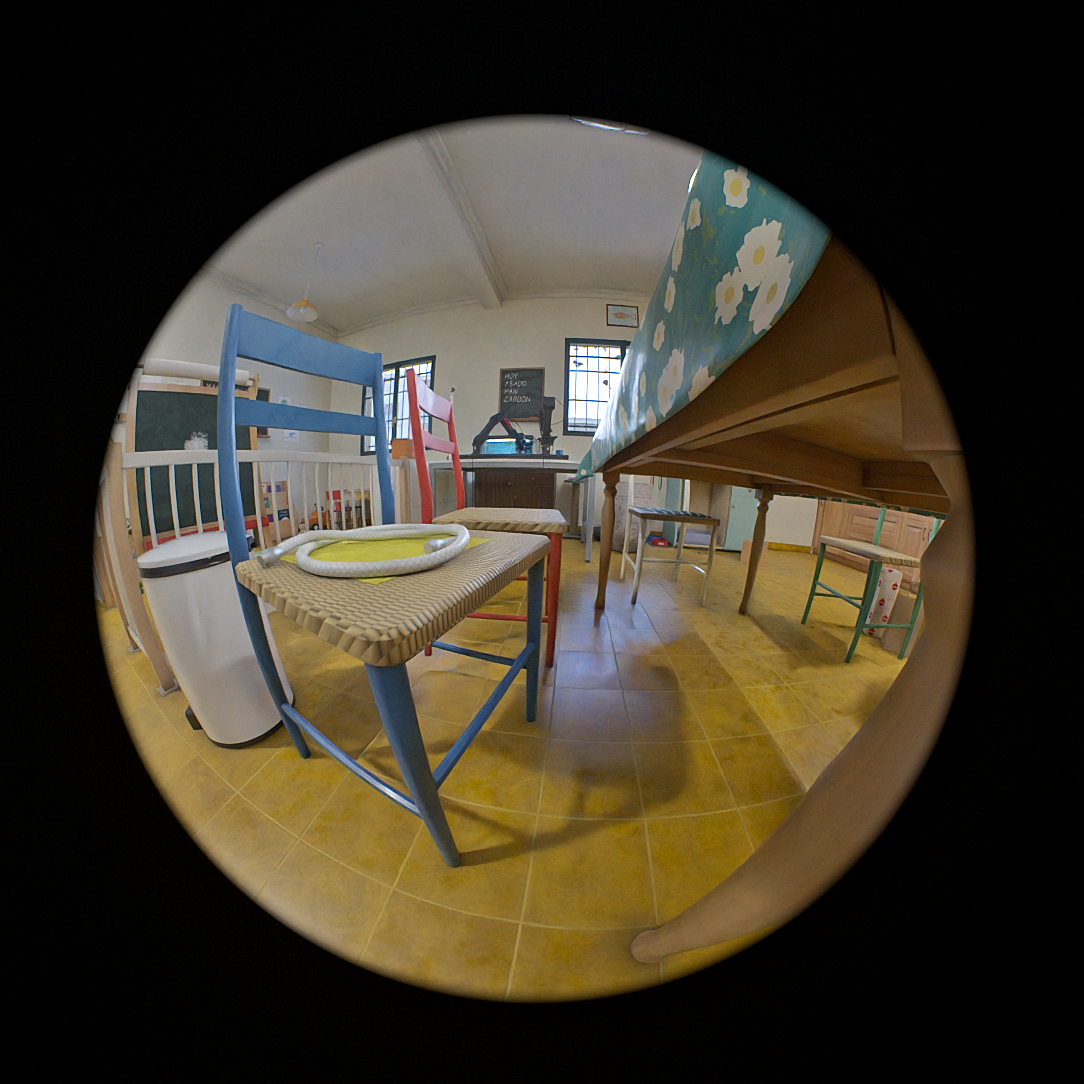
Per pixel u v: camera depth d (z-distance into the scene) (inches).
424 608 8.60
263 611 20.20
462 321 114.92
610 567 80.48
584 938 7.49
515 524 30.30
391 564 11.08
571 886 10.80
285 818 11.37
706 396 8.94
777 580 70.73
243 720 15.72
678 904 8.60
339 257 63.61
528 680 24.40
